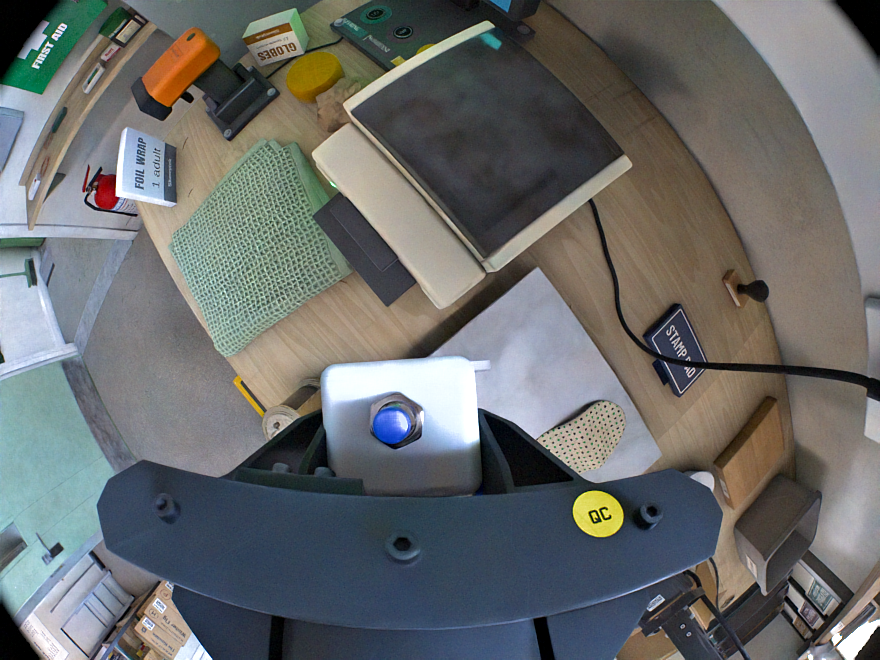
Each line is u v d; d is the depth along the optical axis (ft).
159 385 4.338
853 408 0.795
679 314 1.240
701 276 1.266
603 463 1.185
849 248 0.567
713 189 1.243
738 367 0.632
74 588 3.426
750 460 1.344
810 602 1.190
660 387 1.347
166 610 4.210
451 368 0.315
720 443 1.417
